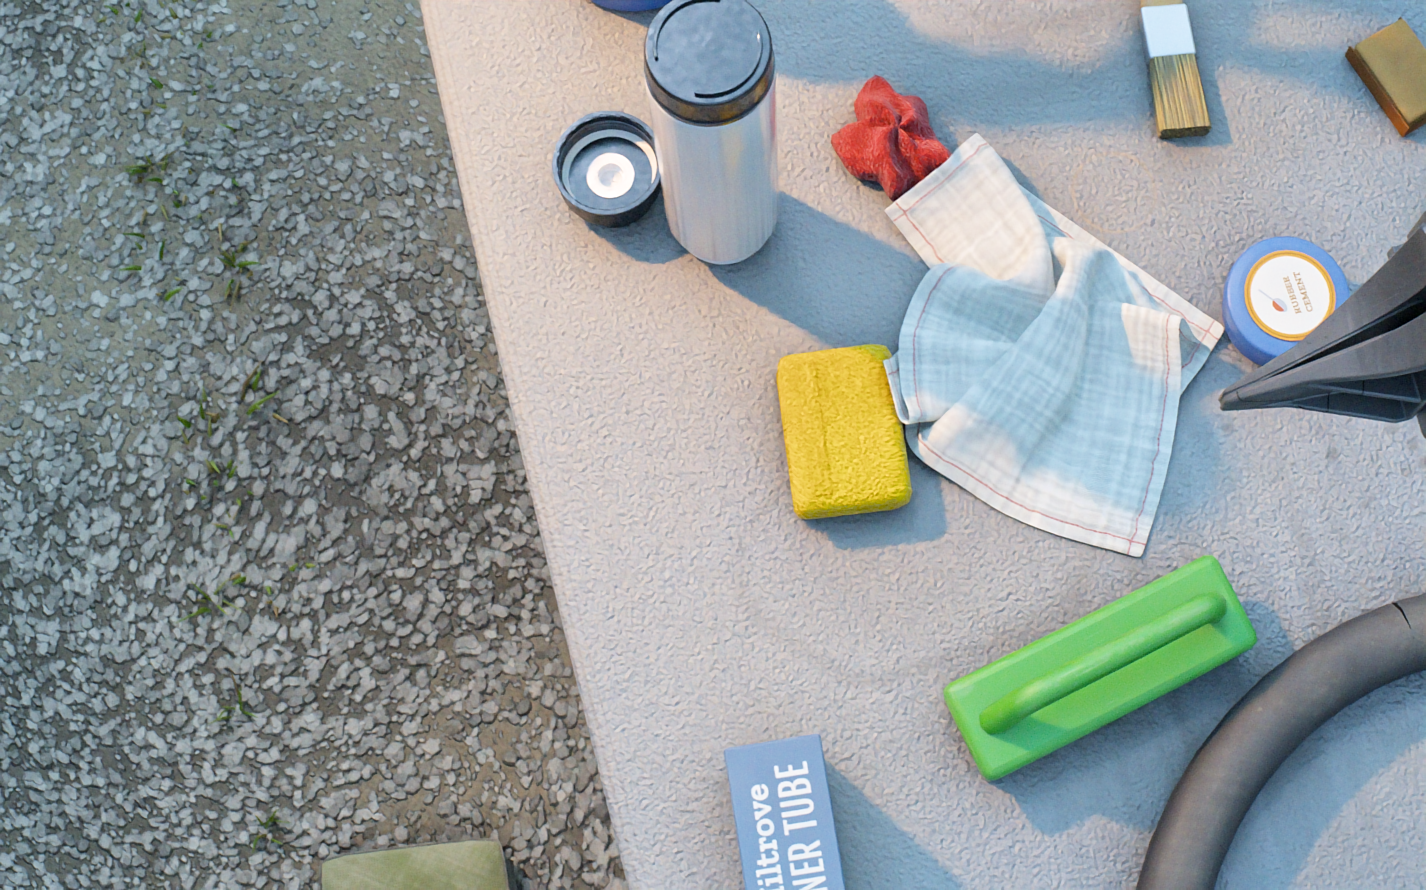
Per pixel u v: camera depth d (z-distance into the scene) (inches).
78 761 71.59
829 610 44.36
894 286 47.29
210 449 76.24
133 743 71.83
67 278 79.24
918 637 44.03
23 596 74.15
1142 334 45.80
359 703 72.23
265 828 70.40
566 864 69.68
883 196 48.18
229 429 76.54
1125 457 45.34
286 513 75.16
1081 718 41.72
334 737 71.75
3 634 73.58
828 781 42.86
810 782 39.67
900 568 44.67
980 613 44.18
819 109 49.12
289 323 78.15
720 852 42.33
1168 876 40.22
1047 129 48.69
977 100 49.06
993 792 42.60
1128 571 44.40
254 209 80.09
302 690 72.47
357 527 74.87
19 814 70.81
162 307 78.60
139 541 74.91
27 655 73.23
